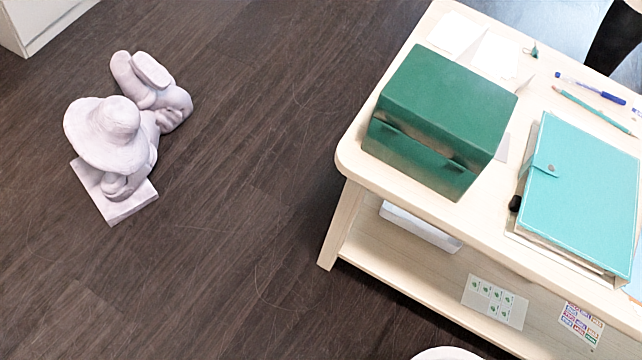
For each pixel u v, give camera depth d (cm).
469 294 92.4
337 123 127.6
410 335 99.7
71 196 111.6
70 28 141.6
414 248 97.0
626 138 73.5
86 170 111.1
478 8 159.7
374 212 100.8
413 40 81.0
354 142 68.6
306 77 135.6
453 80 59.5
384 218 100.2
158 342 95.8
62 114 124.0
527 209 60.0
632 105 77.8
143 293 100.9
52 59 134.4
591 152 66.0
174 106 116.4
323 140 124.4
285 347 97.1
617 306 57.8
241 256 106.7
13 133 120.1
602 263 56.5
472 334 100.3
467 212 63.9
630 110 77.1
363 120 70.8
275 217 112.2
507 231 62.4
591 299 58.1
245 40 142.0
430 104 57.0
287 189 116.3
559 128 67.9
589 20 163.6
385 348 98.0
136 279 102.4
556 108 75.5
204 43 140.4
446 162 59.3
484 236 62.1
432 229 99.2
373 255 95.7
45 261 102.8
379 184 65.3
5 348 92.2
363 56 141.7
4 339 93.2
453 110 56.8
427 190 65.3
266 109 128.6
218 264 105.4
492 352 98.4
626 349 87.5
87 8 145.7
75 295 99.5
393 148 63.4
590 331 89.2
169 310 99.4
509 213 64.2
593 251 57.4
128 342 95.3
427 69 60.1
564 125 68.3
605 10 168.5
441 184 63.0
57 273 101.6
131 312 98.6
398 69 59.7
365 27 148.8
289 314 100.7
